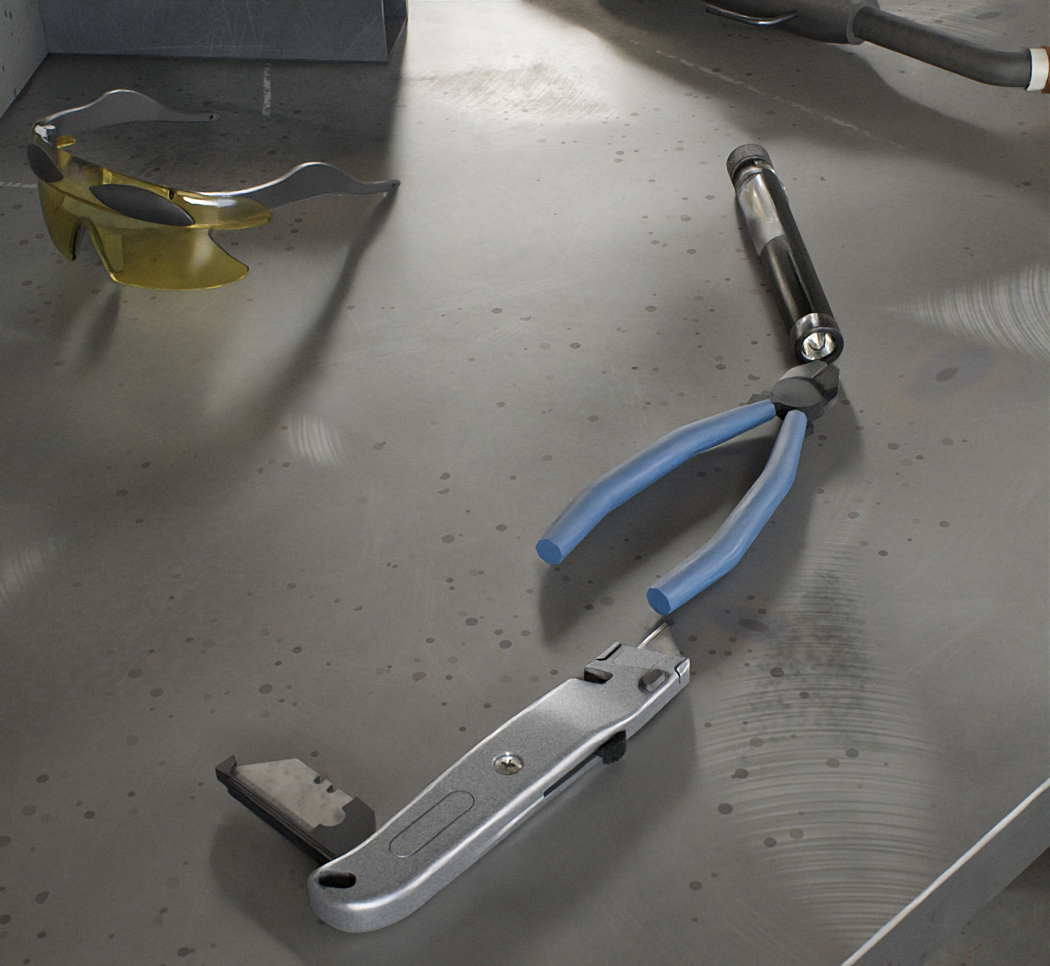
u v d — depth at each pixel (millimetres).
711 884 622
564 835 640
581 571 742
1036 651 699
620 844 636
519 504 775
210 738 681
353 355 861
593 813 647
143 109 998
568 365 849
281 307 894
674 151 993
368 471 796
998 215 932
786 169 974
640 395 830
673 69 1064
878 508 765
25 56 1071
